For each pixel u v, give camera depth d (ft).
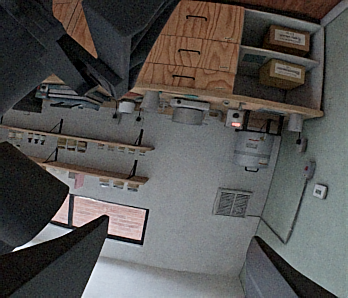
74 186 5.707
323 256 2.830
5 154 0.314
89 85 0.435
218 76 4.003
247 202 5.801
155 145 6.128
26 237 0.301
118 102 6.039
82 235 0.213
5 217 0.282
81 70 0.422
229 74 3.990
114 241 6.352
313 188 3.768
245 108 4.596
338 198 2.963
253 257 0.251
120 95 0.465
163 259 6.251
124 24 0.184
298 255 3.522
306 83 4.566
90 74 0.476
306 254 3.292
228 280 5.873
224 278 5.978
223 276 6.095
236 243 6.107
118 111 6.151
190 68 4.026
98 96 4.946
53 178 0.387
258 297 0.200
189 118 4.587
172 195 6.155
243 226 6.077
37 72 0.297
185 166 6.105
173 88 3.971
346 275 2.197
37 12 0.182
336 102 3.478
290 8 3.919
